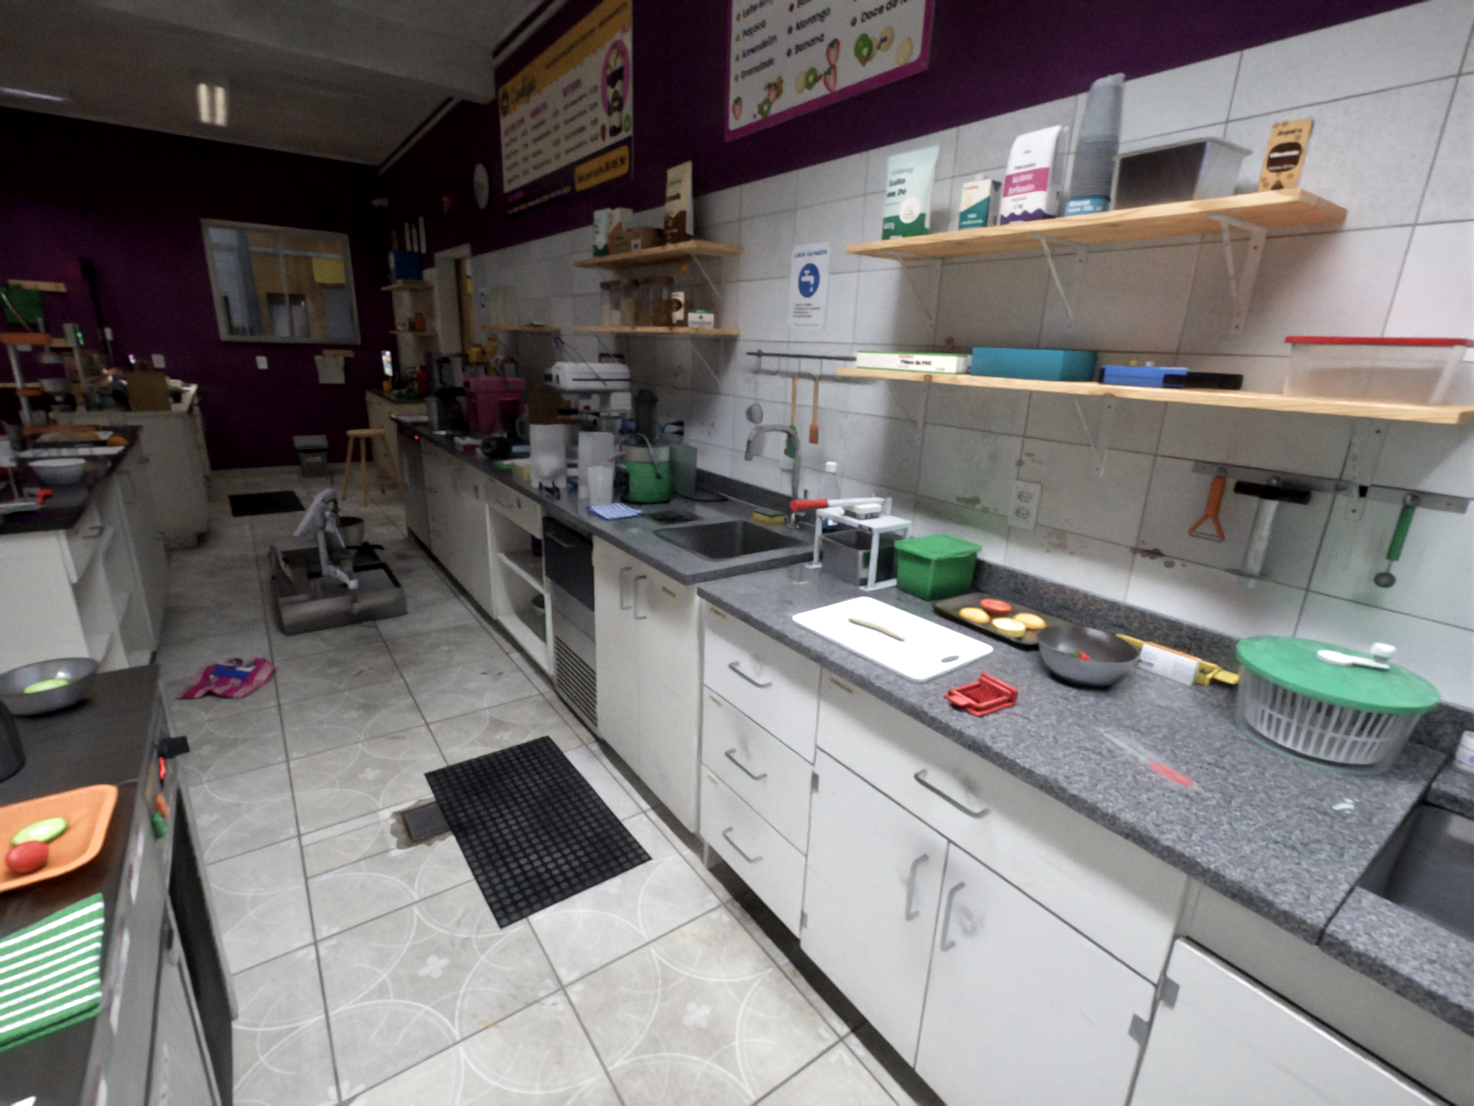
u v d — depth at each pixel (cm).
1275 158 109.8
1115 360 145.9
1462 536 107.6
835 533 189.5
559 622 276.1
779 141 220.2
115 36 412.1
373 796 226.3
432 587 414.1
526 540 345.6
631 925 180.1
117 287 611.8
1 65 466.8
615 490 262.0
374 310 730.2
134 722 101.8
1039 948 108.2
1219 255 128.3
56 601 190.8
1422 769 106.0
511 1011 156.1
